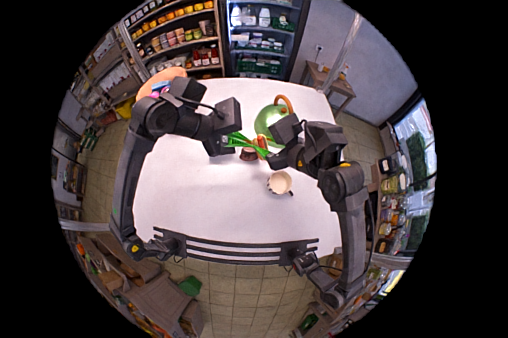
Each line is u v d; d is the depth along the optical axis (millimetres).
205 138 276
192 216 560
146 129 145
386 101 877
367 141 1509
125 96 1035
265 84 786
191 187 598
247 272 1067
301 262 351
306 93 775
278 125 244
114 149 1470
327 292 131
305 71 1071
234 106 227
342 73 856
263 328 668
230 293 968
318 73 867
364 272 91
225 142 322
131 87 1018
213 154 295
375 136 1556
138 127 135
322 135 175
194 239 511
